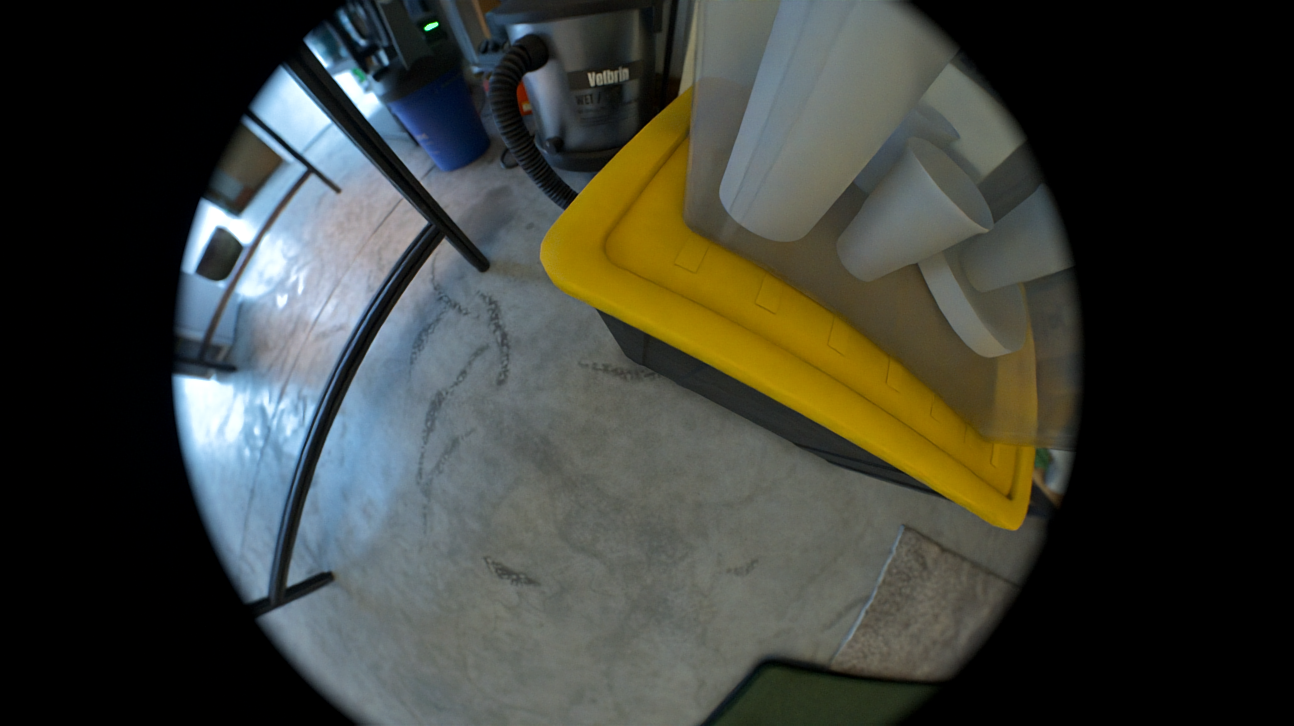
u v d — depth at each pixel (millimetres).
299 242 786
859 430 167
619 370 580
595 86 419
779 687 338
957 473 148
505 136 413
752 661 394
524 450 542
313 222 813
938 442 167
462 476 527
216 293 574
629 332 303
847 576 435
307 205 871
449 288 648
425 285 655
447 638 414
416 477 525
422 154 845
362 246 722
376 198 792
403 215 743
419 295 648
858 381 186
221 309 496
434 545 483
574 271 204
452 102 554
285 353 628
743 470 520
